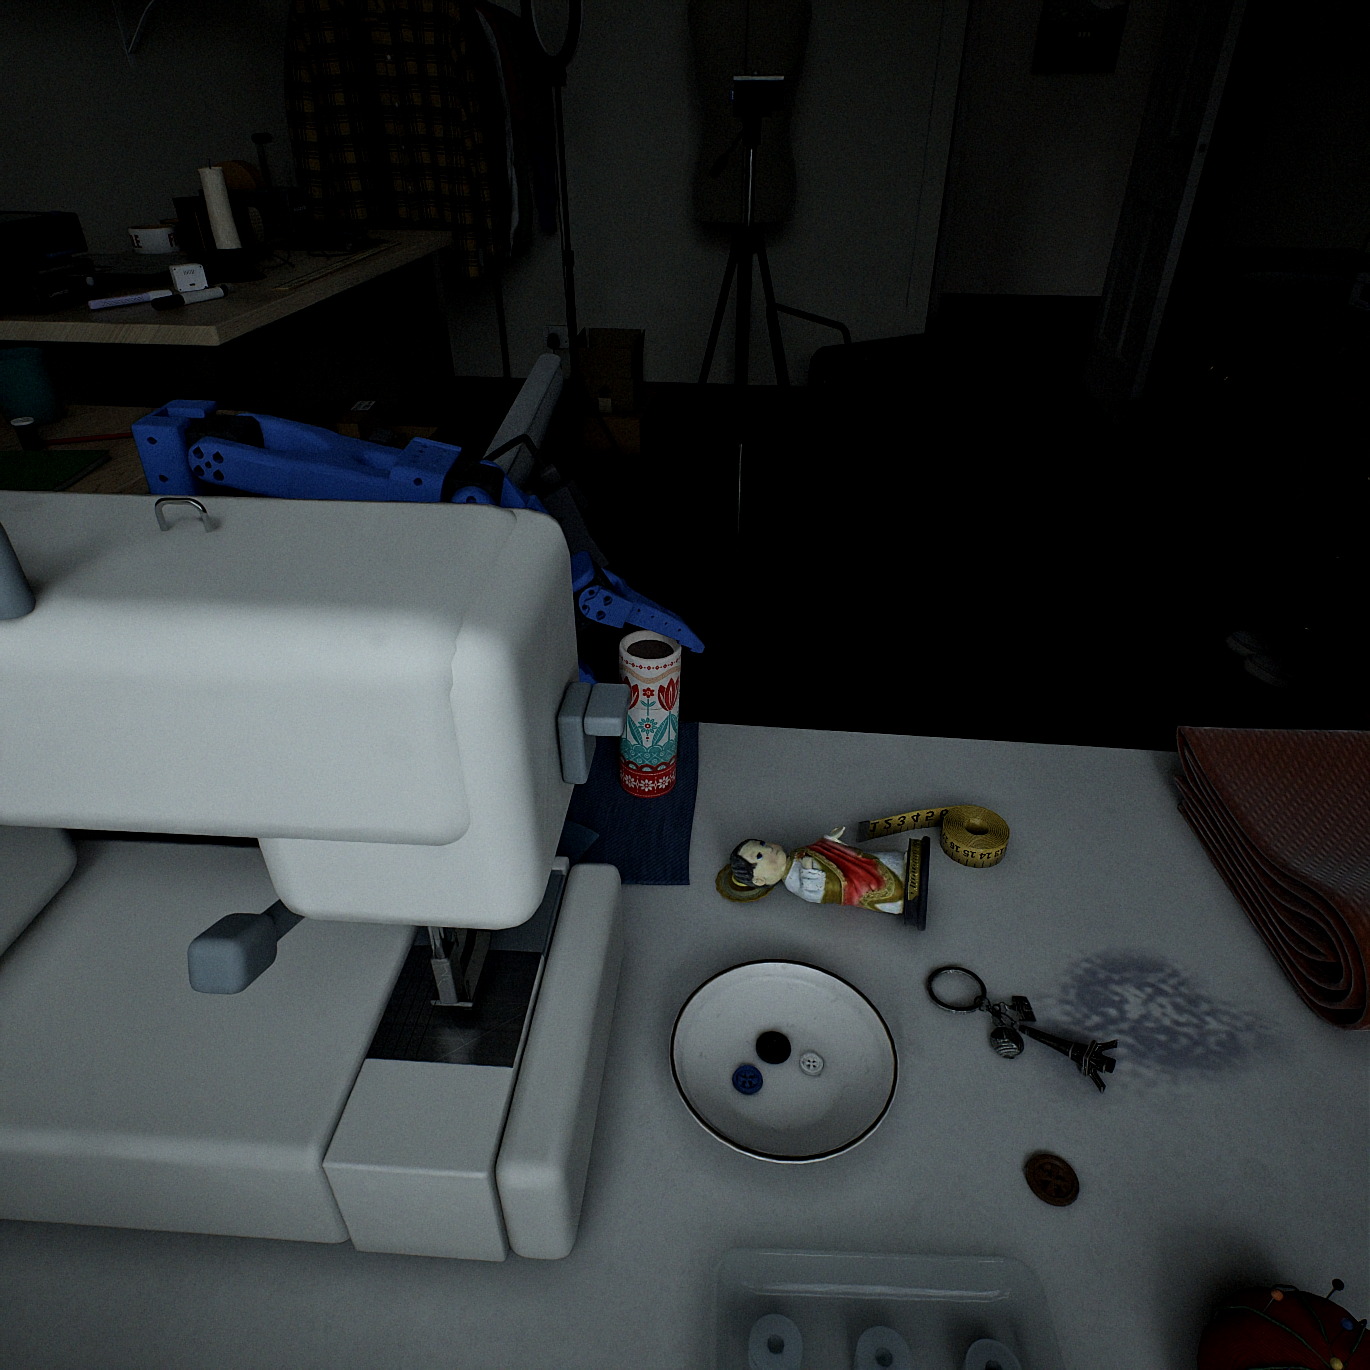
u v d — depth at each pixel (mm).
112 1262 380
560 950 428
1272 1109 438
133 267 1679
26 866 425
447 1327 360
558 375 1069
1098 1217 396
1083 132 4937
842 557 2701
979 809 597
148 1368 349
